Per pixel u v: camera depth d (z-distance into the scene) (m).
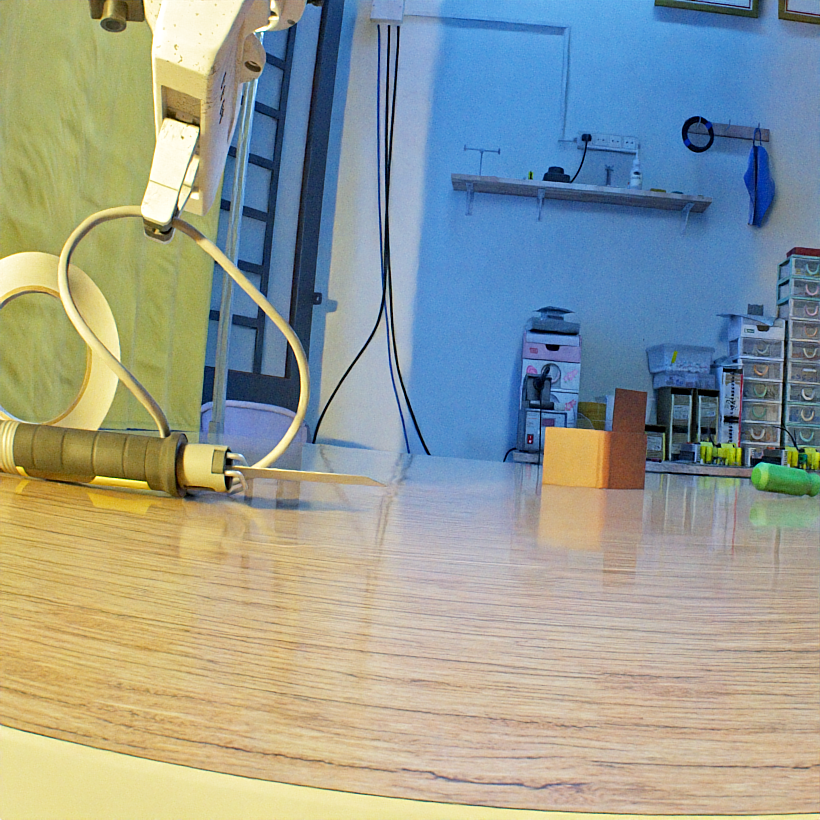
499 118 3.480
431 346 3.379
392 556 0.376
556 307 3.231
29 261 0.576
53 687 0.147
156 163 0.505
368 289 3.389
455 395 3.365
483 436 3.355
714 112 3.524
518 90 3.495
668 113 3.514
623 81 3.519
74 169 1.108
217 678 0.173
